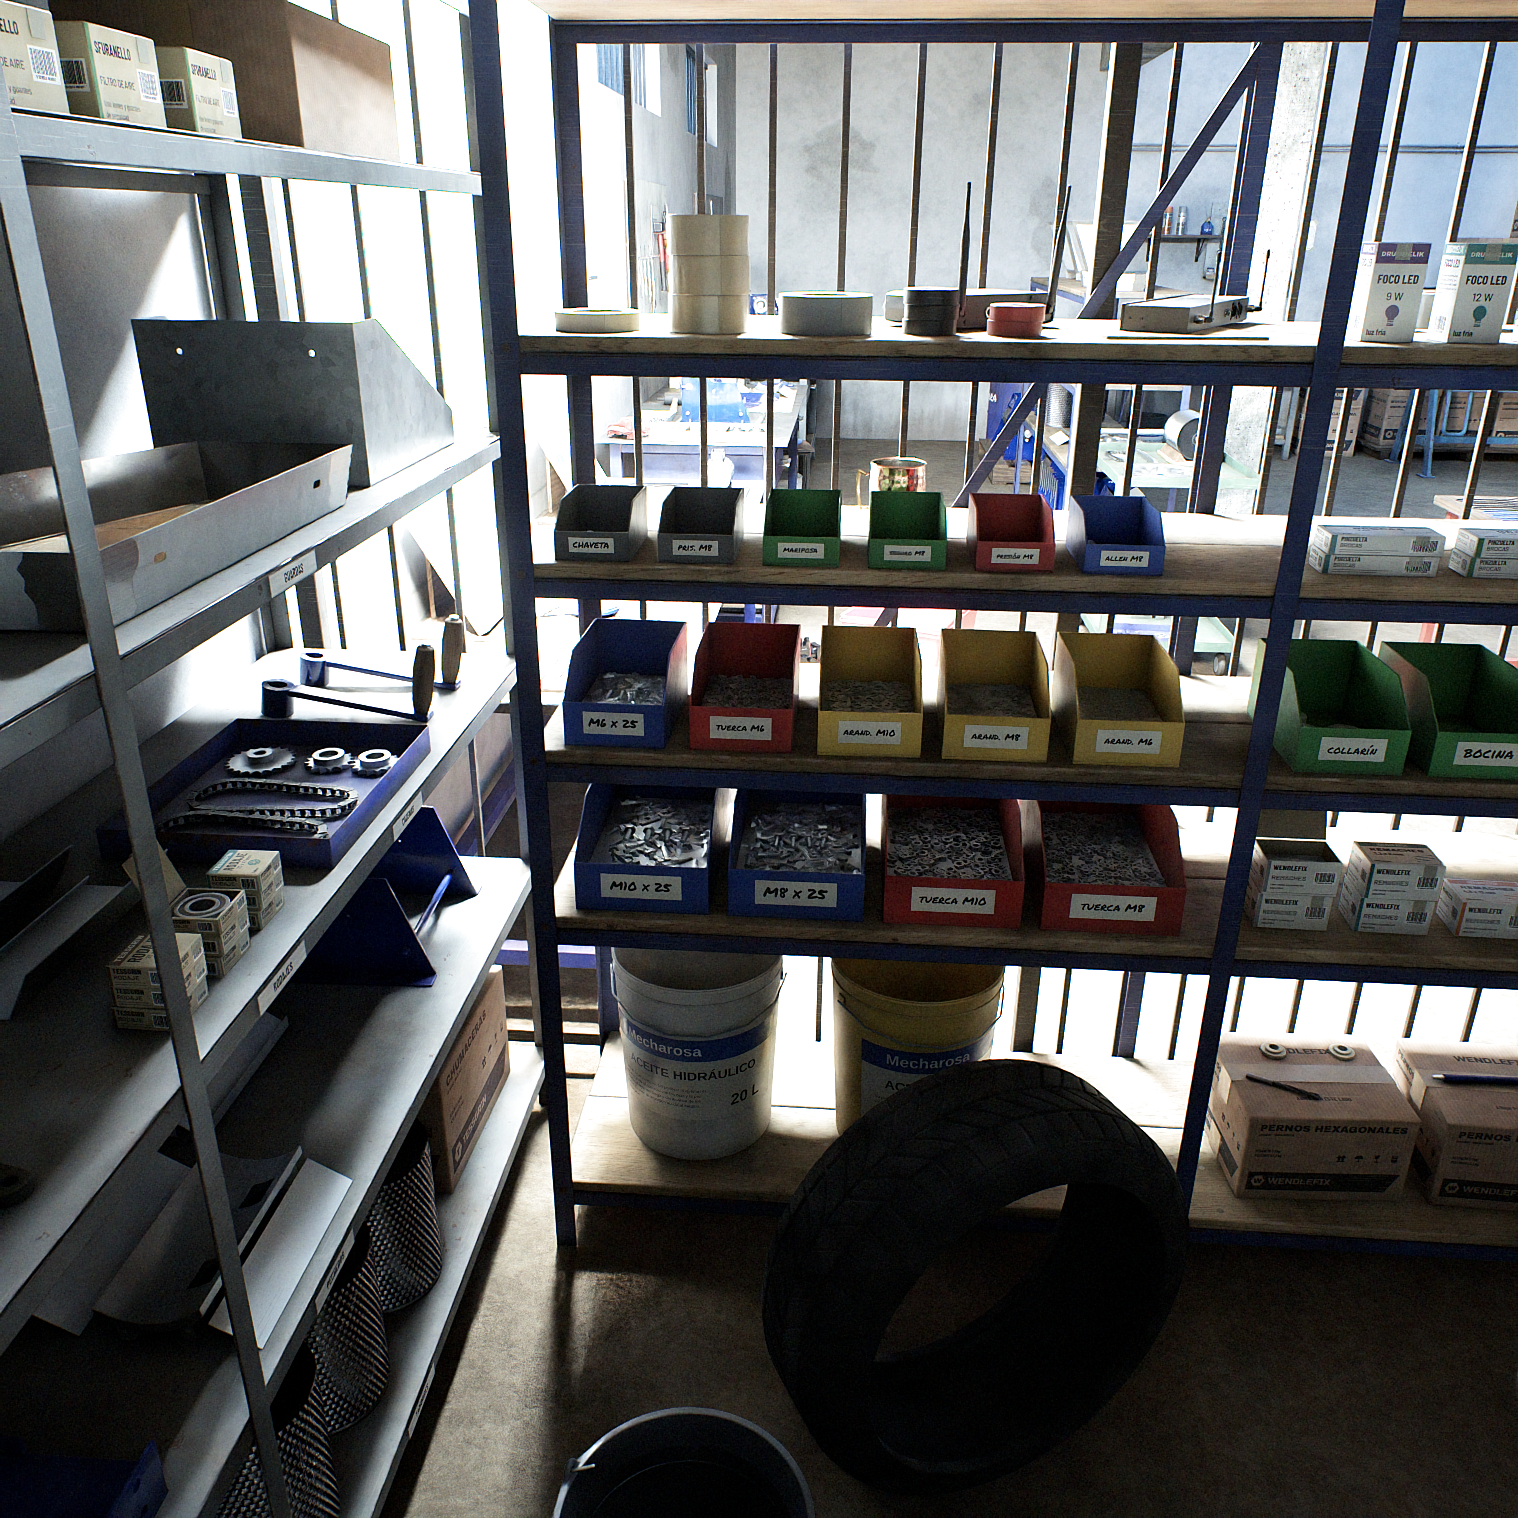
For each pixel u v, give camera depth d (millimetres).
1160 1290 1755
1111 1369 1792
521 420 1655
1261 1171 2101
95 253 1678
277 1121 1652
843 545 1842
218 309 1975
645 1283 2125
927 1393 1897
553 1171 2140
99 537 1333
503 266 1582
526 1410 1895
